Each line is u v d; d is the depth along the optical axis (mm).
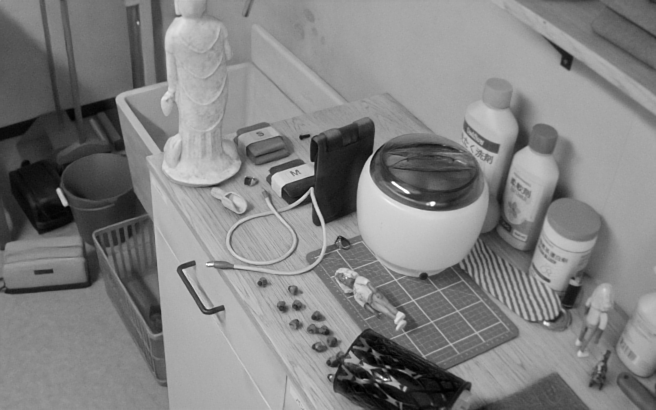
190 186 1417
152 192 1540
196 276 1420
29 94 3063
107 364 2250
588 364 1061
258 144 1456
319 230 1314
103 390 2179
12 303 2448
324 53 1845
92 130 3154
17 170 2752
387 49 1590
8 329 2366
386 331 1135
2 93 3012
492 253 1245
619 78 732
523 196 1191
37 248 2440
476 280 1200
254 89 2208
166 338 1803
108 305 2425
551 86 1167
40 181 2676
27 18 2859
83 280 2447
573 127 1147
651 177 1013
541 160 1147
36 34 2915
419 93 1532
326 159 1230
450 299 1175
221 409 1527
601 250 1159
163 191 1462
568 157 1178
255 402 1305
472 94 1372
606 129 1077
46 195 2638
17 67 2969
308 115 1577
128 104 2100
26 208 2699
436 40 1423
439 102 1477
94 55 3070
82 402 2150
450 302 1170
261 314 1178
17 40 2899
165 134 2201
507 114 1212
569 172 1186
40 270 2402
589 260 1193
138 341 2241
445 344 1108
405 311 1162
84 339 2325
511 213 1231
